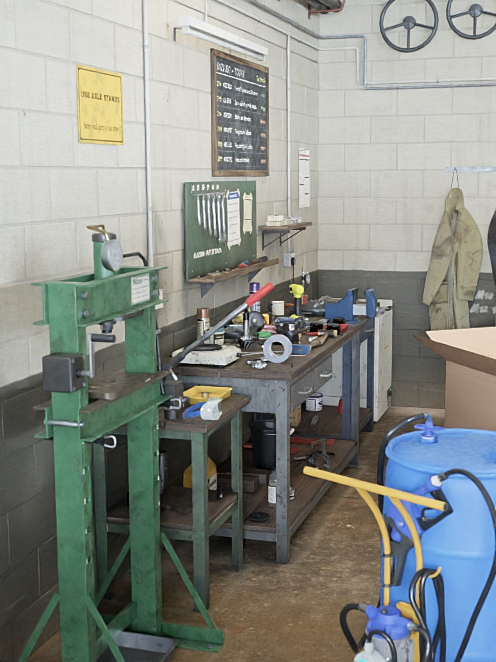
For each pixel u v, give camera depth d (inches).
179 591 171.04
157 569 151.06
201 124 207.15
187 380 183.71
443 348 232.62
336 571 179.20
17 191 139.48
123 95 170.91
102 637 140.95
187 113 199.45
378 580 175.09
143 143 179.58
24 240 142.03
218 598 168.09
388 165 296.96
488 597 118.31
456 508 117.44
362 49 294.24
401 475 122.24
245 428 244.16
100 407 125.75
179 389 150.24
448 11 283.05
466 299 291.67
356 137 298.57
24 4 139.32
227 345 205.36
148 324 144.49
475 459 120.50
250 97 235.76
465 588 118.28
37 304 145.99
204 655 148.10
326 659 146.61
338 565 181.96
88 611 129.26
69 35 152.21
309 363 189.05
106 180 165.95
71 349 123.95
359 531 199.27
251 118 237.12
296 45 274.62
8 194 137.28
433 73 289.24
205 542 161.44
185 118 198.53
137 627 152.51
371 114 296.24
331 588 171.83
